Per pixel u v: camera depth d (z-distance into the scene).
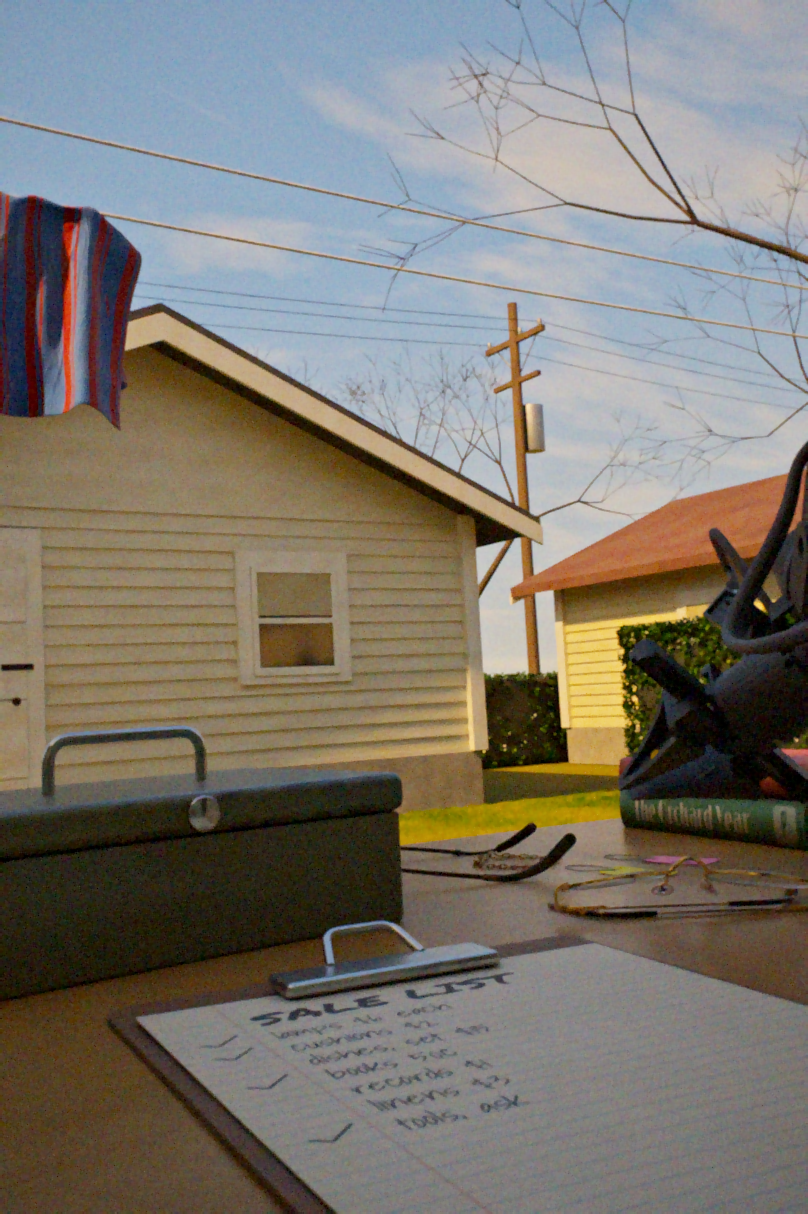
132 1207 0.303
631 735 9.885
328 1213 0.284
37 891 0.542
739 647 0.576
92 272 1.896
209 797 0.590
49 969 0.542
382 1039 0.418
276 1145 0.325
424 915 0.673
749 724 0.735
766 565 0.648
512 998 0.464
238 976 0.547
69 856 0.552
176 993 0.522
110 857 0.563
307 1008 0.464
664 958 0.540
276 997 0.484
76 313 1.869
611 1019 0.430
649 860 0.840
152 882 0.574
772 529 0.655
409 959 0.510
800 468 0.665
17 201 1.848
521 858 0.882
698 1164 0.300
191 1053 0.413
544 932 0.609
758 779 0.778
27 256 1.867
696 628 9.291
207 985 0.533
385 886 0.651
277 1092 0.368
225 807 0.598
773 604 0.758
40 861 0.544
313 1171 0.306
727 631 0.608
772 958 0.533
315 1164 0.310
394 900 0.654
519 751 14.520
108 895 0.561
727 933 0.589
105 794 0.613
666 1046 0.396
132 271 1.960
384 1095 0.360
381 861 0.652
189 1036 0.434
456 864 0.871
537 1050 0.397
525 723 14.615
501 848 0.913
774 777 0.771
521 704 14.614
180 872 0.583
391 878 0.654
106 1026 0.475
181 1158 0.332
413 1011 0.452
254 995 0.496
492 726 14.347
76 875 0.553
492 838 1.019
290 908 0.616
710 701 0.755
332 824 0.636
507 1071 0.377
